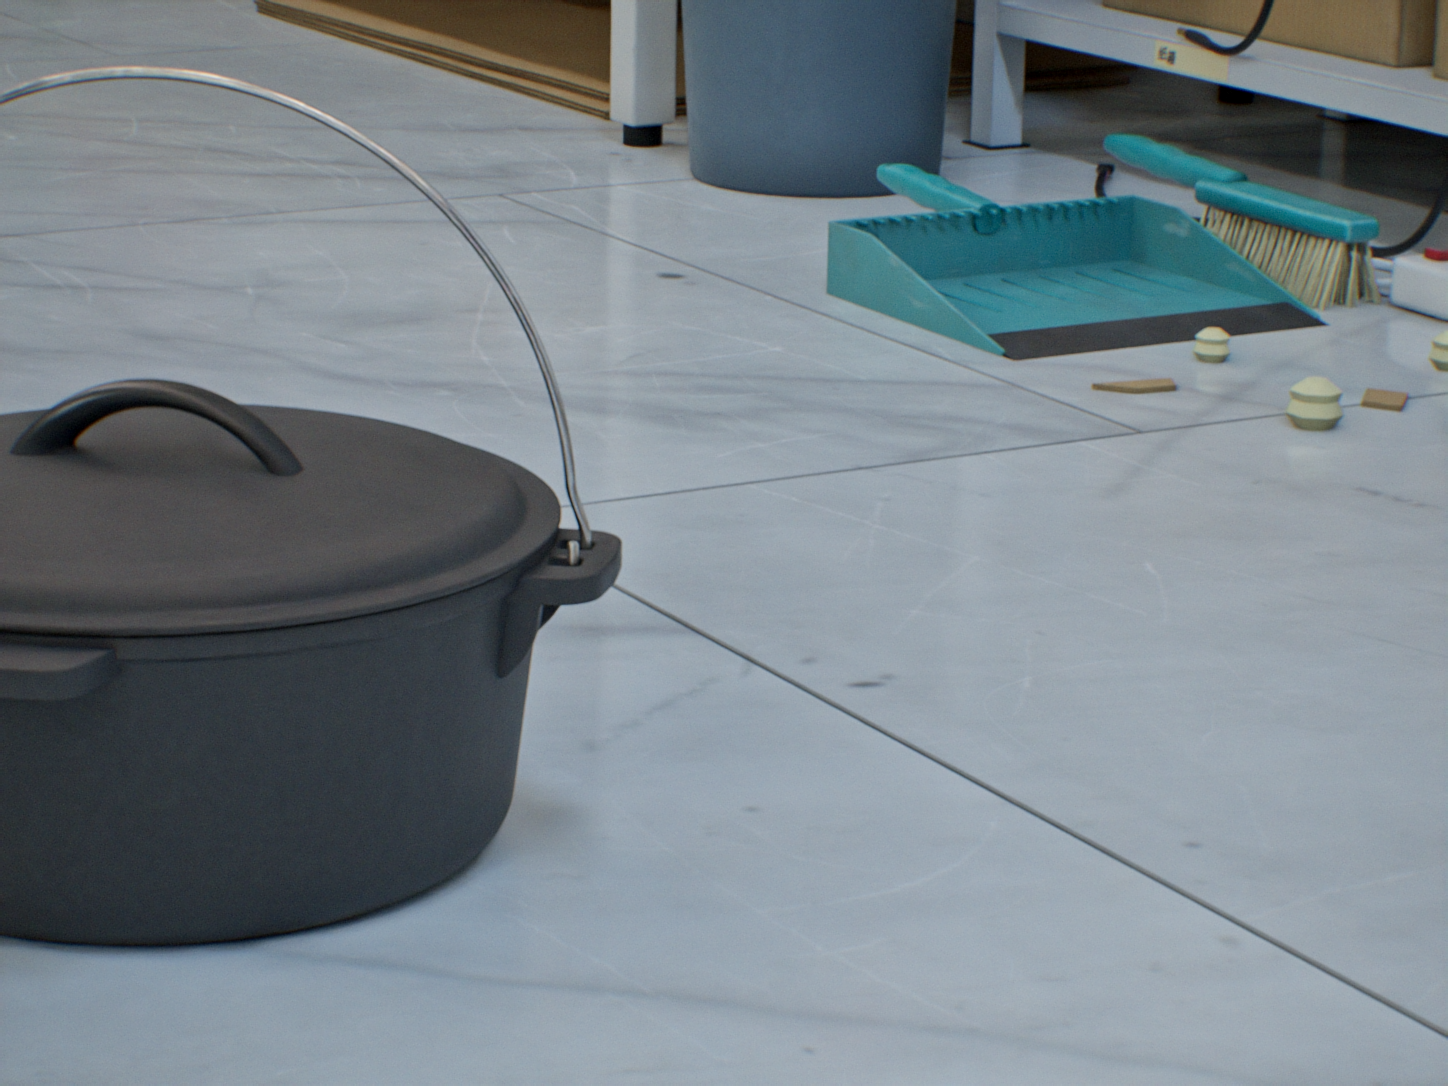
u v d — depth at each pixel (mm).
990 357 2143
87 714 1178
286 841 1212
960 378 2088
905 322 2234
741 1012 1183
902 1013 1185
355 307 2247
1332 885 1305
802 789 1397
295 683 1191
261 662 1182
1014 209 2369
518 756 1328
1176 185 2735
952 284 2336
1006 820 1367
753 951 1235
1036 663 1559
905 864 1319
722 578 1678
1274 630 1613
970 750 1445
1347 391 2075
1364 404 2037
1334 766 1433
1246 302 2294
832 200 2642
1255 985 1212
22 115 2963
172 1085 1117
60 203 2577
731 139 2657
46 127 2905
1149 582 1684
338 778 1214
